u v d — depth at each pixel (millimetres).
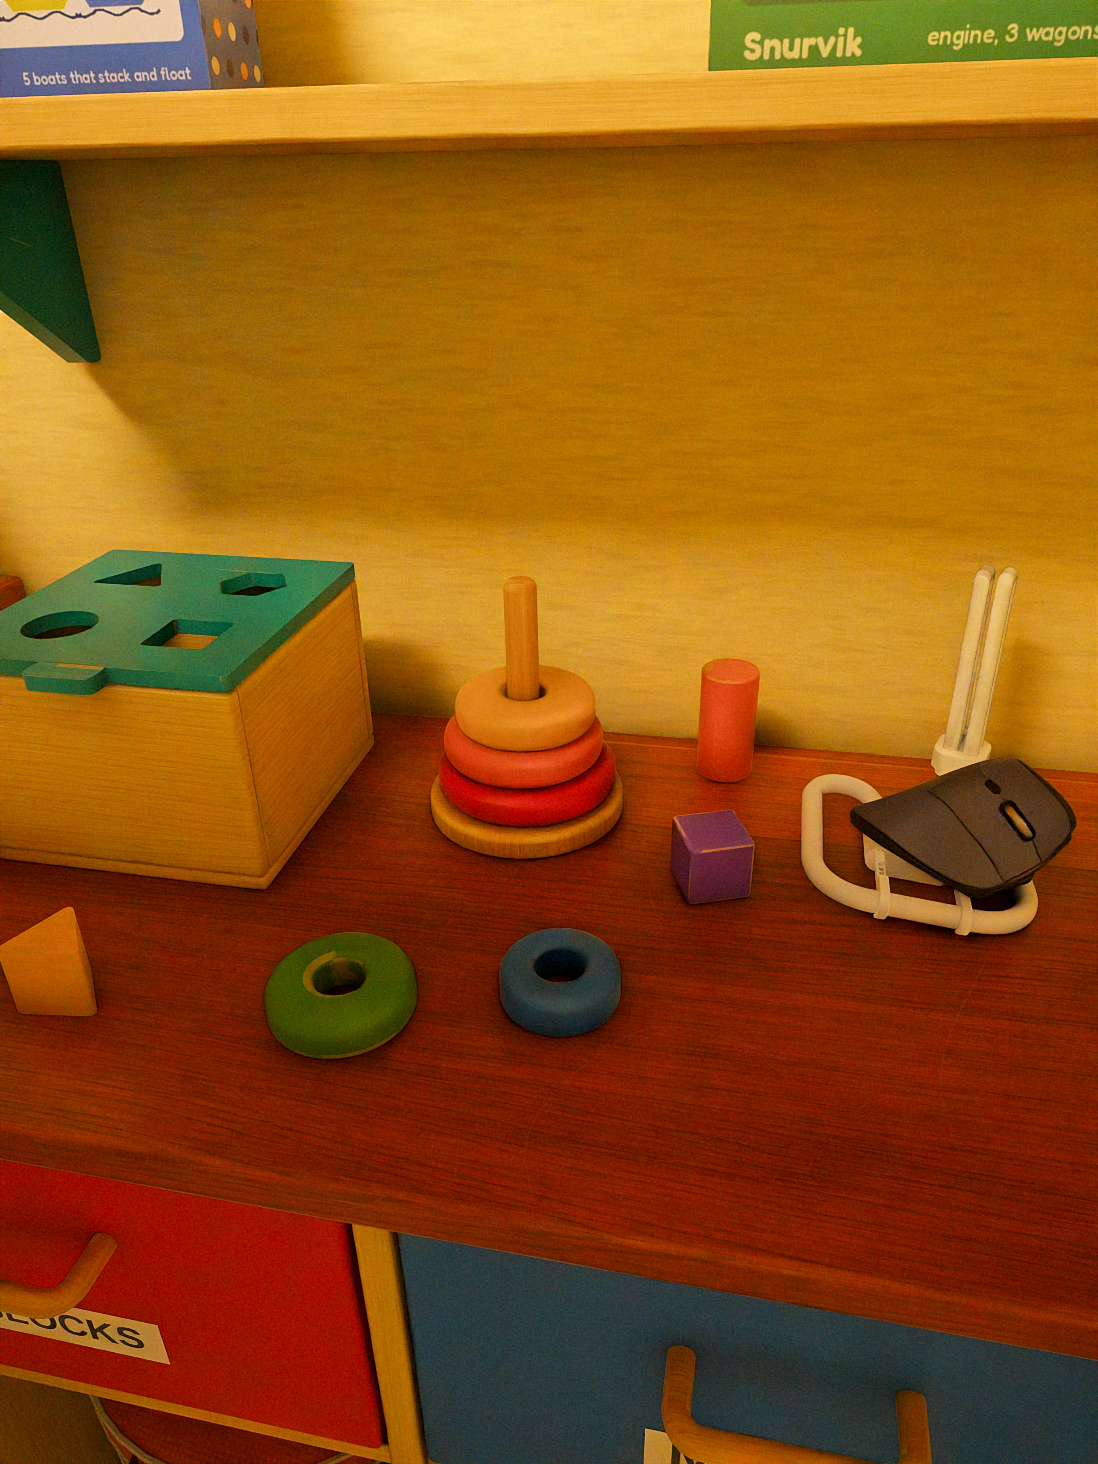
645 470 722
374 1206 446
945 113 410
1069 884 624
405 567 796
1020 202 603
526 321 692
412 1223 446
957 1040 514
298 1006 510
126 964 575
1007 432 663
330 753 709
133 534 832
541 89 435
